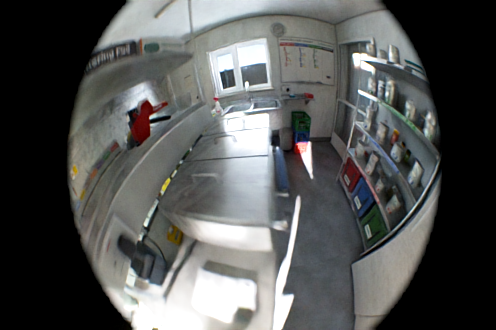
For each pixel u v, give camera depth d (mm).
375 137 663
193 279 243
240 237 241
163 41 228
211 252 330
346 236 875
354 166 1044
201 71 1717
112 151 163
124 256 65
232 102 2061
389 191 511
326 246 894
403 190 351
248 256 316
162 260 248
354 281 422
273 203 461
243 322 135
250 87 1948
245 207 224
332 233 975
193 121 488
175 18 496
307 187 1548
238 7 765
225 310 164
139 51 137
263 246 277
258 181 271
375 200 654
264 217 202
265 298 202
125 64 90
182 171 346
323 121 2089
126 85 190
